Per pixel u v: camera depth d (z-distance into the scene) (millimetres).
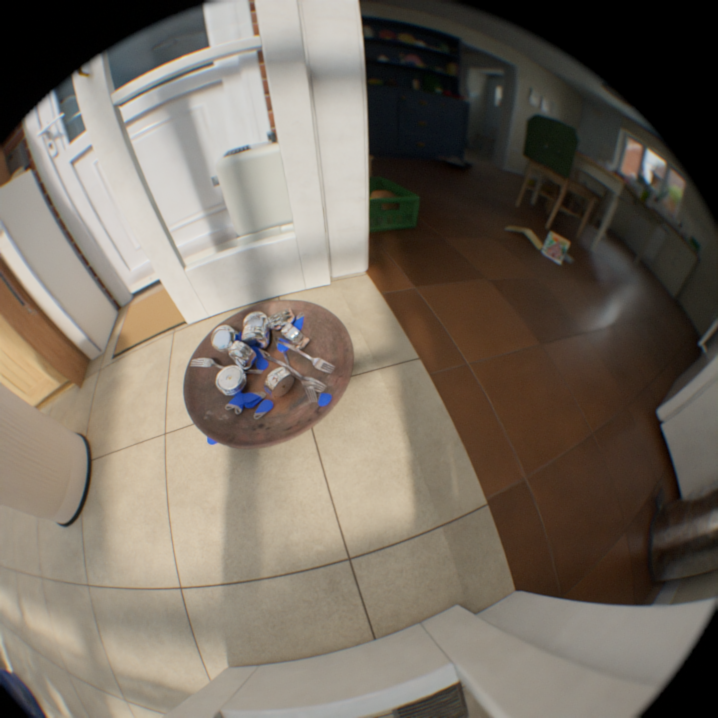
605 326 709
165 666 343
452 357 660
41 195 248
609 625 113
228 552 485
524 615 283
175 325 808
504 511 478
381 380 641
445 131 1544
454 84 1015
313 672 304
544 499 474
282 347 684
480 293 777
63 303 547
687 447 299
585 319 724
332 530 498
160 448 602
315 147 403
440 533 476
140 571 458
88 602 396
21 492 310
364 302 770
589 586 346
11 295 319
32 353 479
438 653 252
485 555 443
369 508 513
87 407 694
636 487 422
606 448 497
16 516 494
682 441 328
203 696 221
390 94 1154
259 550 486
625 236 1446
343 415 607
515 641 186
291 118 321
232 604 434
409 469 541
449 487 516
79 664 268
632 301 822
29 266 330
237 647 387
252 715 184
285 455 575
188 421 630
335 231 681
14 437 298
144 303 905
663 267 985
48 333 548
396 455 557
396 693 200
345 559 472
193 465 576
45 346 535
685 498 227
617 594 300
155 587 443
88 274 681
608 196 1297
